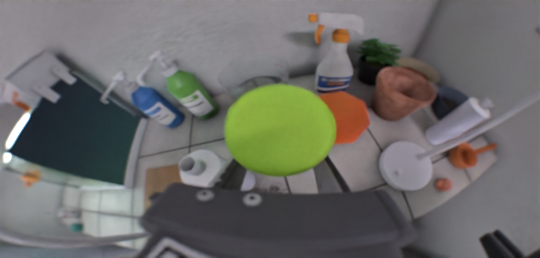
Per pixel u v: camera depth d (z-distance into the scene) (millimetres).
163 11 177
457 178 171
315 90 355
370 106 311
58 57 138
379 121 285
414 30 266
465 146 176
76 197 289
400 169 202
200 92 298
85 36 143
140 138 376
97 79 249
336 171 81
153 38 222
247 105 78
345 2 212
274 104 76
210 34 256
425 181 180
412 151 216
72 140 168
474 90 197
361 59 327
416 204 175
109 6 118
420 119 265
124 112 332
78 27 117
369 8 221
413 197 184
